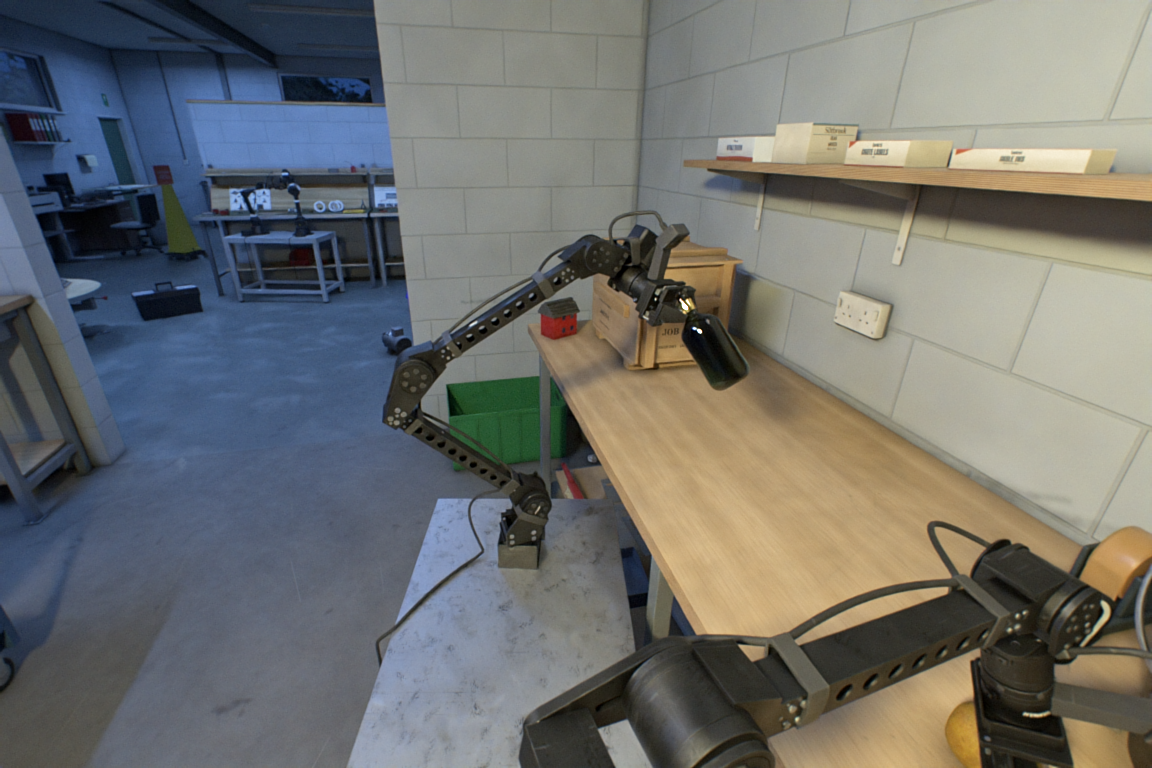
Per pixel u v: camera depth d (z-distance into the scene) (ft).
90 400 8.610
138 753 4.717
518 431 8.813
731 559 2.972
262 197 19.766
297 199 17.684
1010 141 3.271
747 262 6.150
